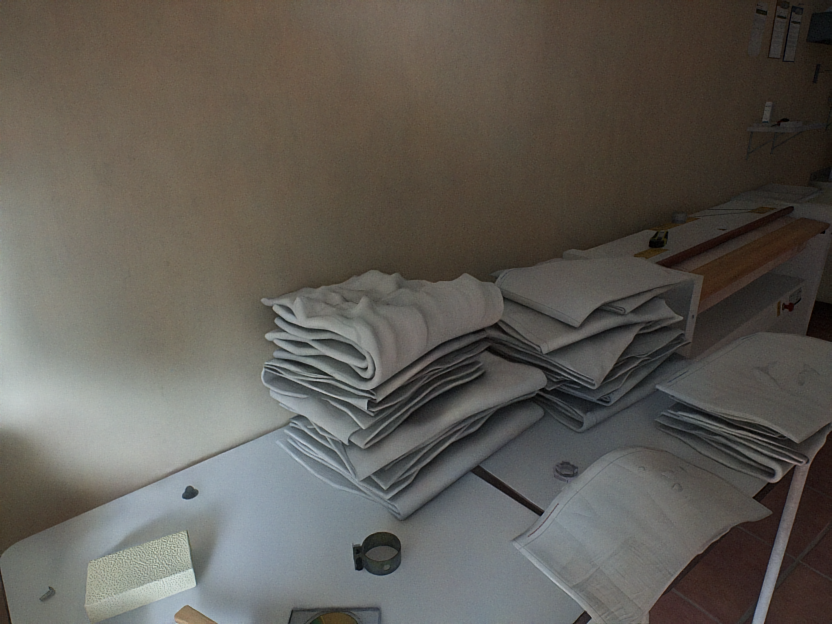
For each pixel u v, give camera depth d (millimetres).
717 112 2337
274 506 971
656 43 1870
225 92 969
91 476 992
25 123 794
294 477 1044
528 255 1703
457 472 996
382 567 819
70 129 832
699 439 1117
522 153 1553
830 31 2730
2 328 842
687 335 1473
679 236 1871
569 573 809
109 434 993
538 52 1486
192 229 994
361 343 830
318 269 1199
